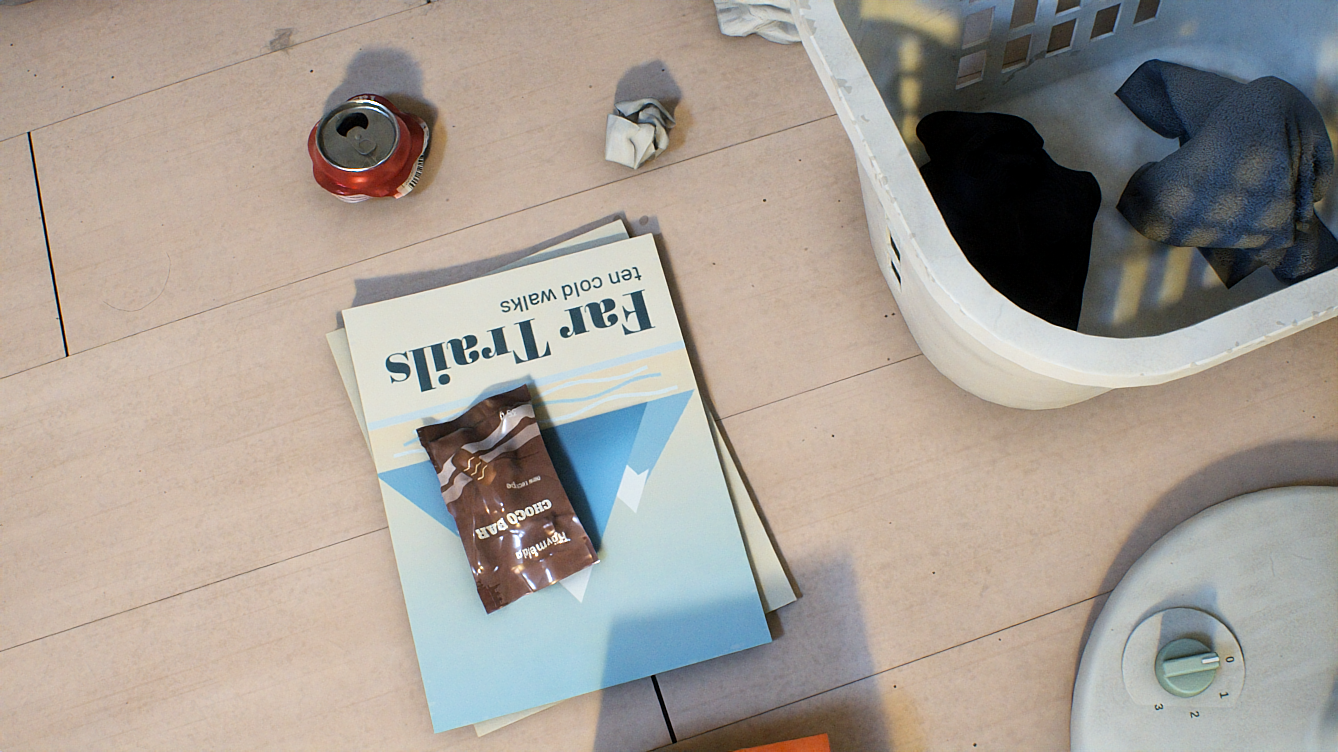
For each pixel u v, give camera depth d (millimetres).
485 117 976
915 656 850
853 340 916
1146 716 800
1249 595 818
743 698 845
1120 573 863
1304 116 828
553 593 856
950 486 883
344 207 957
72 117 987
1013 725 835
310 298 936
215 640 865
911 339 915
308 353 924
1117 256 926
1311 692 789
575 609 853
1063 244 877
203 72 995
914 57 879
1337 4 893
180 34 1007
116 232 957
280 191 963
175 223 957
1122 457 886
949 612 858
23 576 881
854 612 860
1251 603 815
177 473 900
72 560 883
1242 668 798
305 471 898
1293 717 785
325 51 997
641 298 916
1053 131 956
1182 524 853
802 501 883
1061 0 995
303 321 931
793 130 966
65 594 876
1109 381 630
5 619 872
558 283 921
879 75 861
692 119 971
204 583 876
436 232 949
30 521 892
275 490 895
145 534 888
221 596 874
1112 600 838
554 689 838
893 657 851
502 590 853
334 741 843
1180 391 899
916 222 647
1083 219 861
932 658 850
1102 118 959
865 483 886
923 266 645
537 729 843
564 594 856
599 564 861
